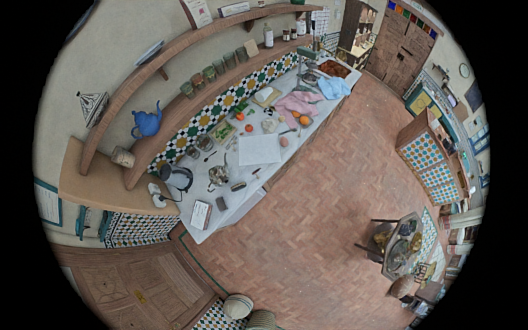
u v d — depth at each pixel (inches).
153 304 15.44
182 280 40.06
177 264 47.79
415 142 43.34
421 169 45.29
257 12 13.67
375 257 35.68
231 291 47.08
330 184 62.81
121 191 15.94
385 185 56.49
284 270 50.12
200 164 36.18
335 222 55.59
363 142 67.93
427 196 43.58
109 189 12.91
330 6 26.10
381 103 76.78
